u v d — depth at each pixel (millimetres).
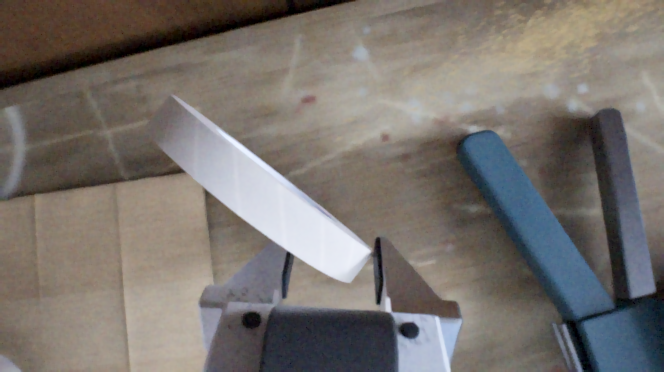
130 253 285
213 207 290
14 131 304
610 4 293
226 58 302
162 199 288
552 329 252
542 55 291
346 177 288
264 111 296
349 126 292
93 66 307
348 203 286
